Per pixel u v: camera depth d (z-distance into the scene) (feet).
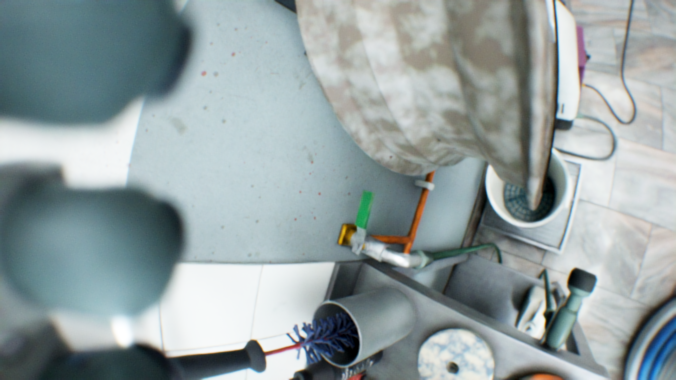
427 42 0.428
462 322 1.115
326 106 1.147
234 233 0.982
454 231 2.935
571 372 0.665
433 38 0.413
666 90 1.493
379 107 0.604
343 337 1.002
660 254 1.585
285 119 1.016
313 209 1.266
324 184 1.274
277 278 1.184
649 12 1.397
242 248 1.027
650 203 1.791
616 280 2.041
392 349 1.359
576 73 1.647
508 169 0.516
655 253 1.650
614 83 2.178
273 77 0.914
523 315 2.131
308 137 1.127
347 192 1.408
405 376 1.258
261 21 0.785
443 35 0.394
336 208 1.381
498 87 0.347
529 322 2.019
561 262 2.709
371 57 0.498
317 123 1.140
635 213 1.963
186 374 0.511
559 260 2.737
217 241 0.931
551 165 2.430
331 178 1.297
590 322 2.185
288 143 1.062
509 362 0.893
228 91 0.803
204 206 0.859
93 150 0.497
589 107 2.532
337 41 0.512
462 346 1.008
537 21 0.196
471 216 3.295
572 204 2.645
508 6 0.238
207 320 0.935
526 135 0.344
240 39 0.759
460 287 3.261
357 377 1.361
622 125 2.139
